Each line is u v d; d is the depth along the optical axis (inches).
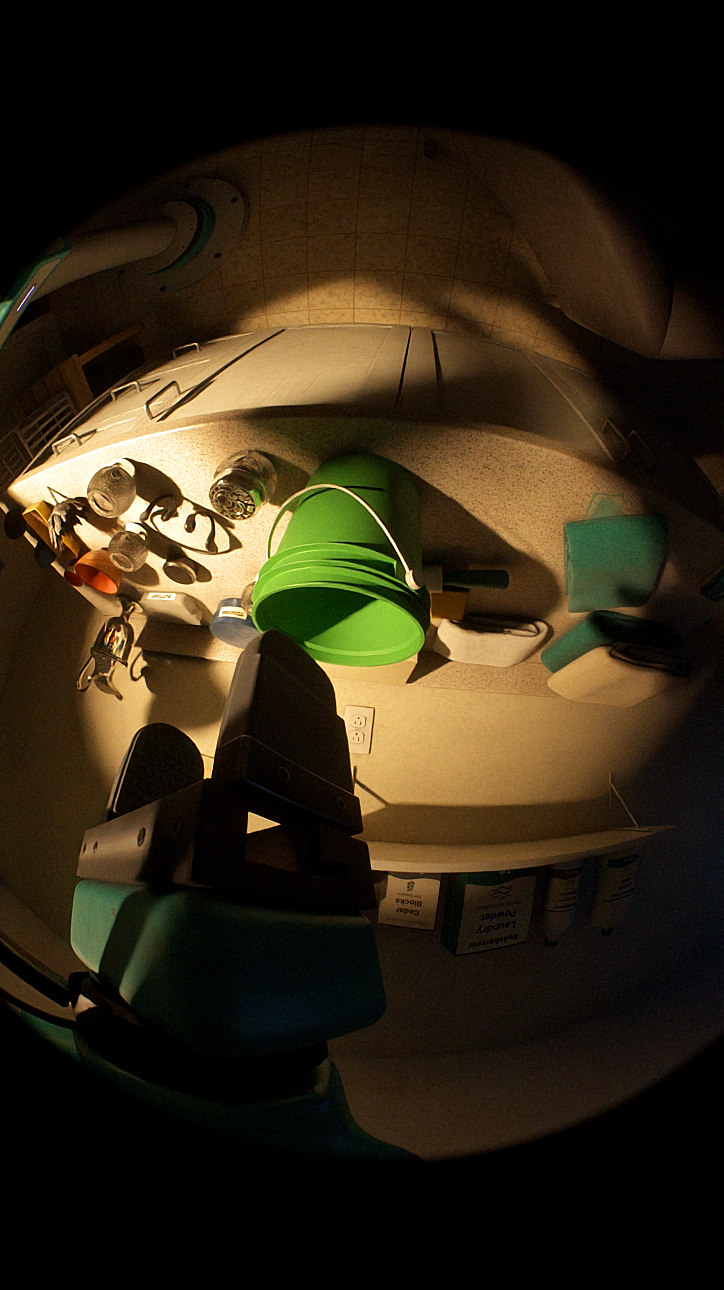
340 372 16.52
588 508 13.70
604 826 25.91
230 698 2.97
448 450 12.45
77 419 17.48
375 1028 15.78
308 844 2.37
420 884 19.28
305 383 15.54
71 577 19.55
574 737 30.20
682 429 28.74
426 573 19.03
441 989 18.47
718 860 21.40
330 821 2.69
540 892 23.19
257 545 19.58
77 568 18.16
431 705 31.18
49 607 33.27
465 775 28.42
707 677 34.15
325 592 16.18
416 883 19.38
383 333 23.16
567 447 11.77
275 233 13.52
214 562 21.45
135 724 28.04
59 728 26.26
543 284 18.00
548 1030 13.69
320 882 2.17
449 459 12.89
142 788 3.79
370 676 28.23
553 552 17.28
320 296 23.82
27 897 13.80
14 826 18.46
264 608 12.31
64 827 21.17
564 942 20.19
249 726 2.51
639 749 29.56
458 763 28.89
